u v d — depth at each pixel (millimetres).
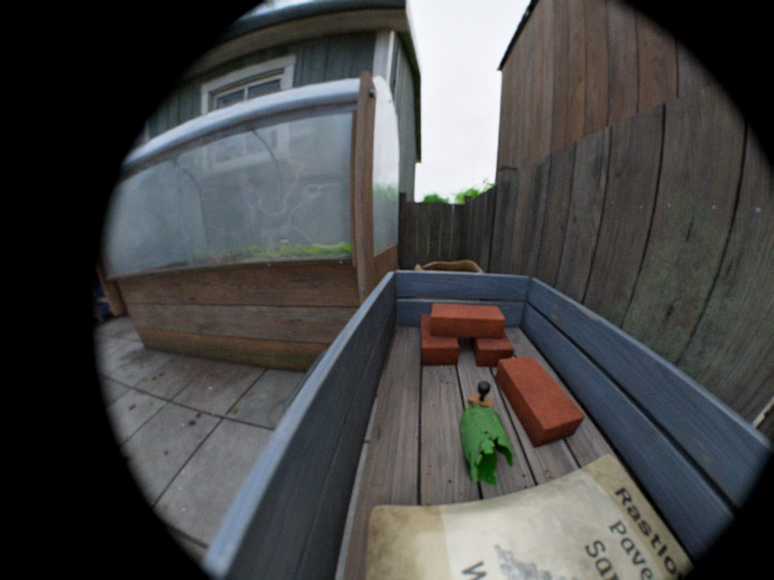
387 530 155
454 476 257
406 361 515
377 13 678
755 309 121
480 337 536
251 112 388
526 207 780
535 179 685
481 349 489
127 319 960
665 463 179
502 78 1213
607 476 197
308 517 111
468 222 2026
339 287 729
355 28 774
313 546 106
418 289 639
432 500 222
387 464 266
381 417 349
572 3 359
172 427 416
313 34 742
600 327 352
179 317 683
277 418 612
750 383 119
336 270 703
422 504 216
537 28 623
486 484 245
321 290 726
